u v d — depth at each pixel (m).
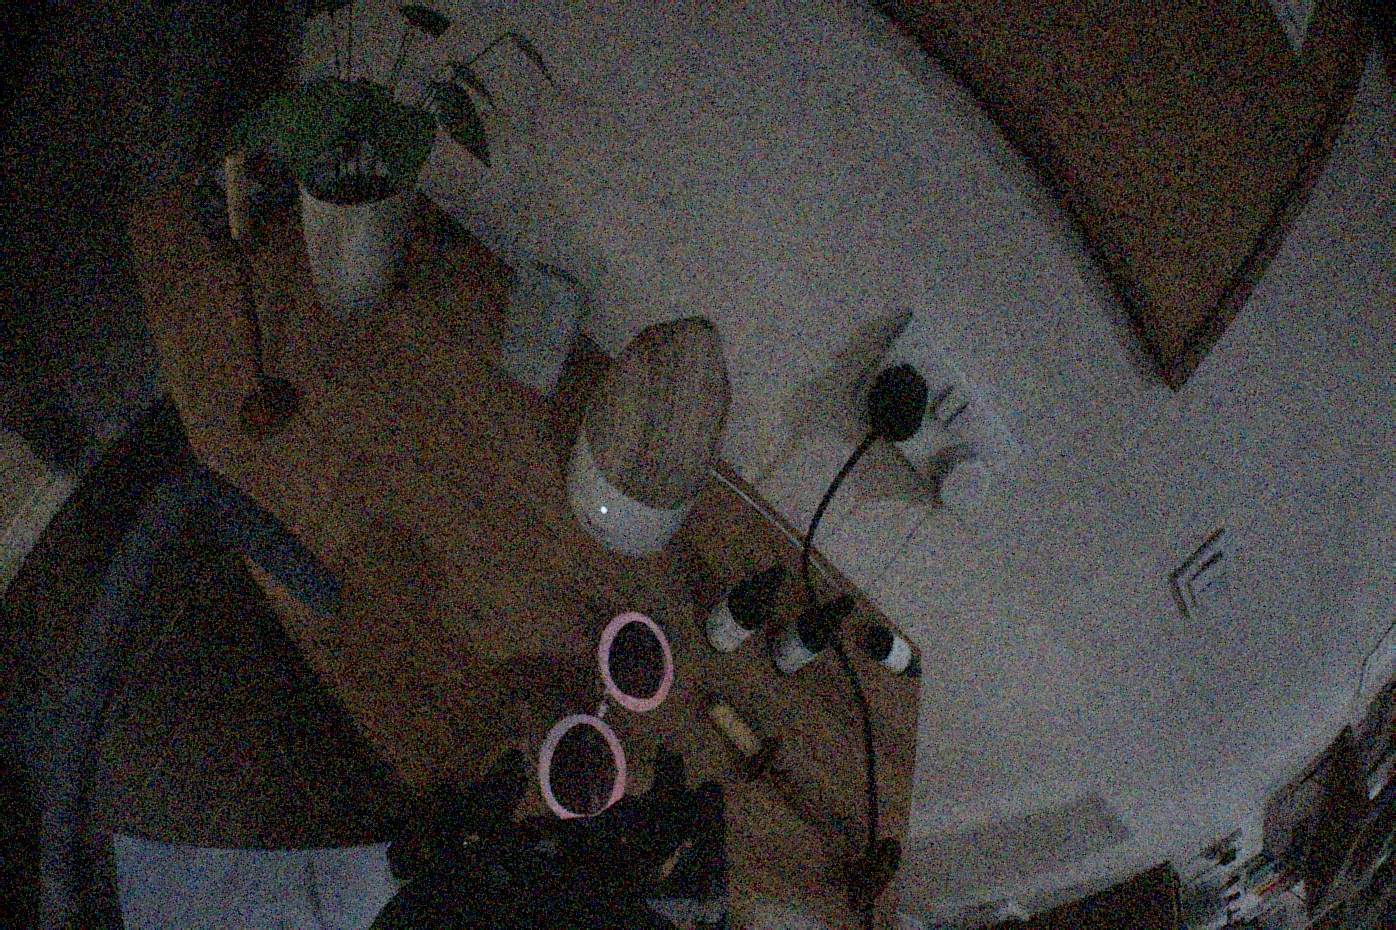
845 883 0.319
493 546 0.321
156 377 0.595
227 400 0.226
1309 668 0.217
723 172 0.359
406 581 0.270
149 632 0.449
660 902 0.127
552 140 0.394
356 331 0.333
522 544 0.335
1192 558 0.307
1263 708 0.295
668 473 0.316
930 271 0.333
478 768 0.240
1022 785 0.586
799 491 0.493
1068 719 0.486
